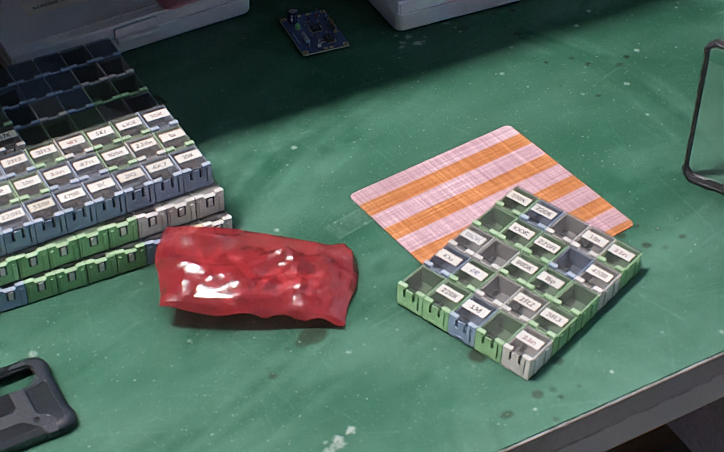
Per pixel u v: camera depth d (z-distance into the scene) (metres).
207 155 1.271
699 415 1.237
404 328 1.113
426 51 1.399
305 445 1.022
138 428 1.031
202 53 1.391
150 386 1.062
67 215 1.114
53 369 1.073
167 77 1.360
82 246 1.127
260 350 1.093
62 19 1.372
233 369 1.077
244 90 1.346
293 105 1.329
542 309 1.104
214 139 1.289
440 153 1.279
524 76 1.370
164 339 1.100
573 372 1.080
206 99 1.334
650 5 1.471
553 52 1.402
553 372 1.080
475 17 1.447
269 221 1.206
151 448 1.017
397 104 1.333
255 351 1.092
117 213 1.139
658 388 1.079
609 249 1.152
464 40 1.415
